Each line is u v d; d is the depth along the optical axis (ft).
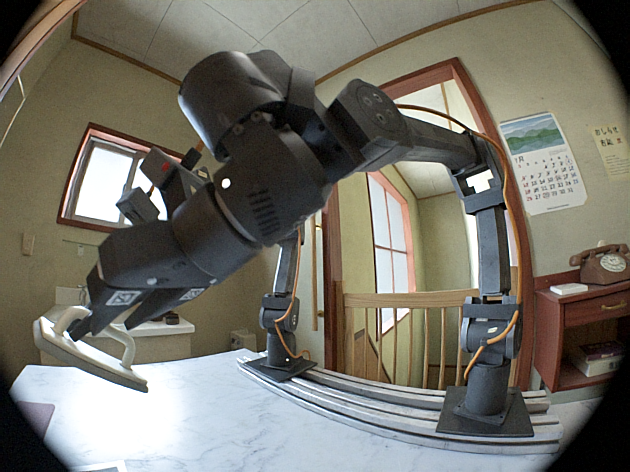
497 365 0.588
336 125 0.422
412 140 0.563
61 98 2.048
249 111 0.326
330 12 2.915
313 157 0.347
